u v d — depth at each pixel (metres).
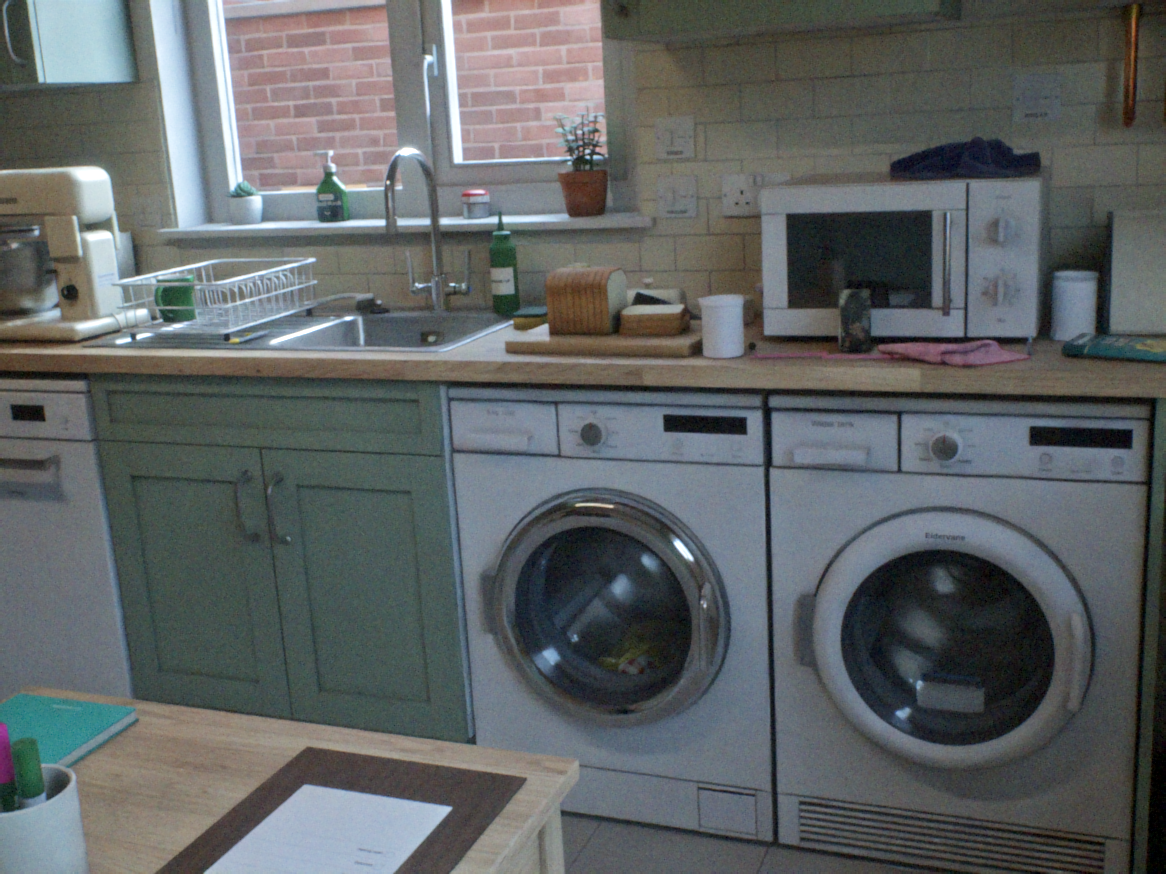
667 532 2.310
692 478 2.311
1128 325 2.222
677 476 2.320
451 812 1.127
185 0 3.249
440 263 2.899
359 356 2.461
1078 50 2.434
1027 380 2.017
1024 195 2.136
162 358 2.603
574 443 2.373
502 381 2.343
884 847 2.354
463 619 2.559
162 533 2.748
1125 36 2.334
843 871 2.355
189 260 3.265
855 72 2.586
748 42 2.646
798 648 2.316
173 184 3.237
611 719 2.434
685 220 2.783
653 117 2.754
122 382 2.680
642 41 2.732
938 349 2.089
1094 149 2.465
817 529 2.250
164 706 1.375
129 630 2.837
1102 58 2.423
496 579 2.456
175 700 2.838
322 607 2.645
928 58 2.531
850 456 2.167
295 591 2.649
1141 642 2.214
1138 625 2.095
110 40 3.102
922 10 2.213
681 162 2.755
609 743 2.504
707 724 2.418
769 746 2.384
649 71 2.733
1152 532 2.024
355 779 1.193
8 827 0.969
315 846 1.086
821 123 2.633
